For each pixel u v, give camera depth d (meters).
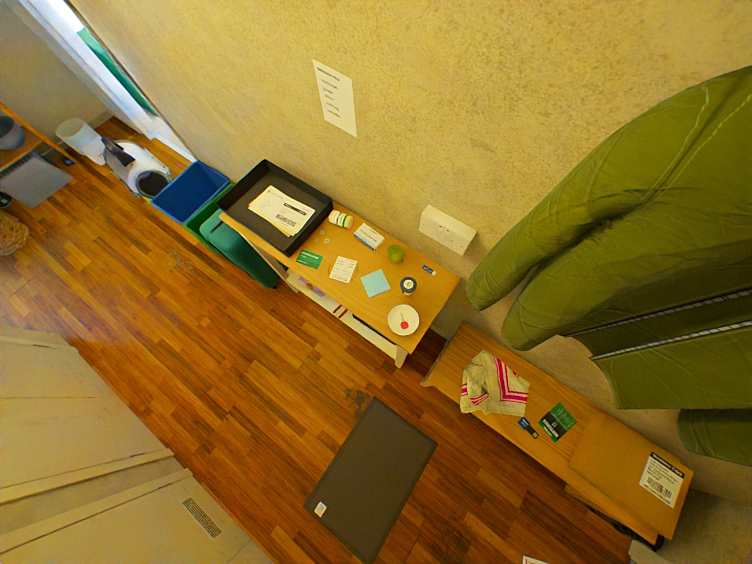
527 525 1.322
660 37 0.296
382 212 0.950
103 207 2.093
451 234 0.742
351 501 1.370
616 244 0.381
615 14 0.302
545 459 1.028
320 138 0.826
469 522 1.333
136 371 1.641
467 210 0.687
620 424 0.989
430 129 0.564
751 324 0.399
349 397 1.553
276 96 0.794
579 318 0.512
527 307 0.600
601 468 0.943
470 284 0.774
